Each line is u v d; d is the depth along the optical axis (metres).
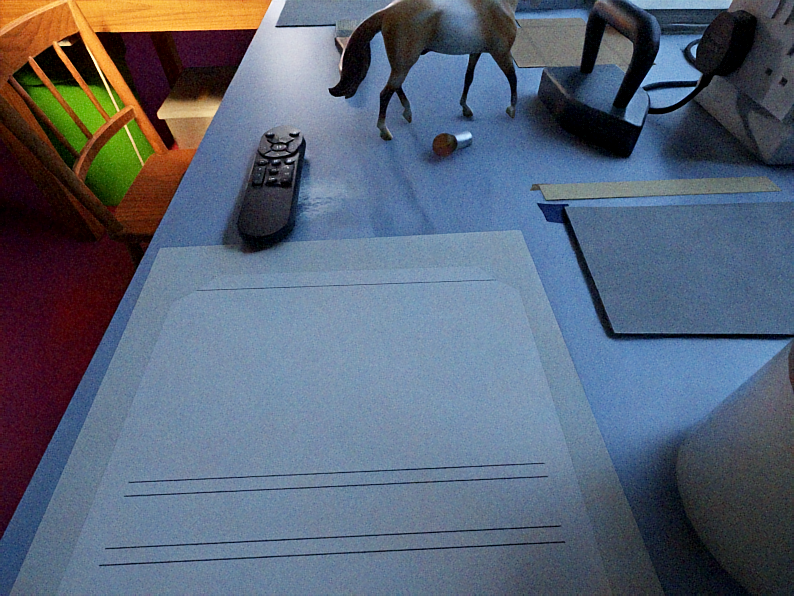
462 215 0.379
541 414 0.253
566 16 0.732
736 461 0.183
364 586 0.198
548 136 0.468
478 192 0.401
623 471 0.233
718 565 0.204
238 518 0.217
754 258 0.335
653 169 0.425
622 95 0.427
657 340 0.289
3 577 0.202
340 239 0.359
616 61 0.599
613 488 0.227
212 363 0.278
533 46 0.638
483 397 0.261
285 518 0.217
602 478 0.230
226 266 0.338
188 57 2.841
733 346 0.286
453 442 0.243
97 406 0.260
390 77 0.417
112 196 1.741
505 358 0.279
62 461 0.238
